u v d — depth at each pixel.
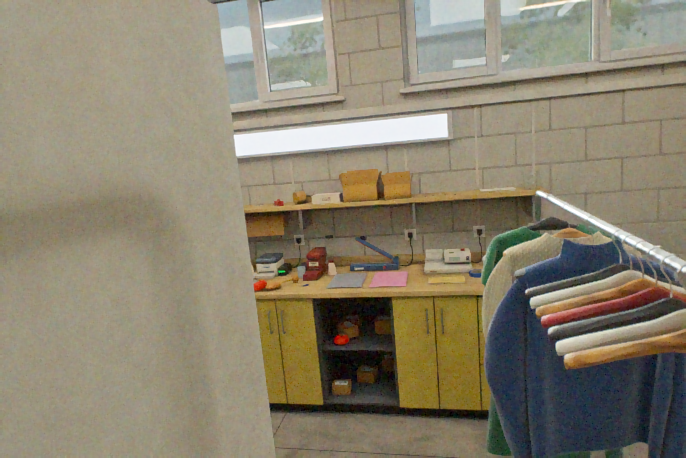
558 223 1.714
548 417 1.332
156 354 0.378
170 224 0.382
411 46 3.211
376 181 3.317
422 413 3.027
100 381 0.325
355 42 3.223
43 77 0.276
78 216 0.303
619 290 0.964
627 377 1.301
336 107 3.338
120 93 0.332
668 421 1.280
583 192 3.112
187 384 0.408
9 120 0.256
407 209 3.378
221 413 0.439
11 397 0.267
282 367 3.094
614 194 3.075
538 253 1.508
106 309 0.332
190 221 0.402
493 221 3.270
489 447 1.946
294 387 3.105
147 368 0.368
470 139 3.193
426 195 3.191
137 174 0.345
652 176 3.008
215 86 0.444
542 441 1.329
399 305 2.840
